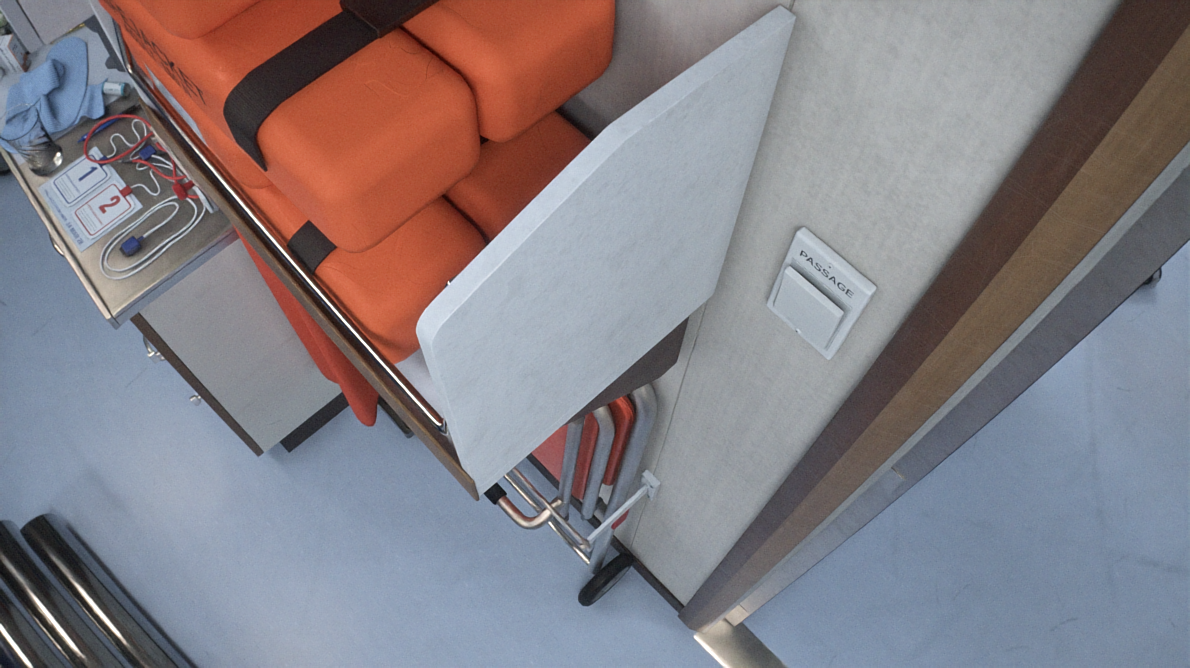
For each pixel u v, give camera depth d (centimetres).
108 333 217.8
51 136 147.6
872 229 60.8
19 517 194.2
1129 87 37.0
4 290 223.1
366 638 185.3
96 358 214.4
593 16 60.7
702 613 168.8
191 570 190.6
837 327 70.0
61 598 165.8
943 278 56.0
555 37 59.3
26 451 202.0
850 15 49.7
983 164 49.1
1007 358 66.7
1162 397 214.9
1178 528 198.2
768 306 76.5
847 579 193.2
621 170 49.6
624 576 193.1
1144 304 228.1
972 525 199.1
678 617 188.7
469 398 56.9
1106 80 37.7
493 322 51.4
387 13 57.3
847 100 54.6
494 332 52.5
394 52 57.2
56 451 202.4
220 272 142.8
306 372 185.5
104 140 147.2
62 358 214.1
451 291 47.0
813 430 87.3
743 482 111.2
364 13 57.3
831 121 57.0
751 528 115.6
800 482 94.1
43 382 210.8
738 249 76.5
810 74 55.6
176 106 72.7
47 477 199.2
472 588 191.1
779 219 68.9
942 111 49.0
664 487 138.7
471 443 63.2
